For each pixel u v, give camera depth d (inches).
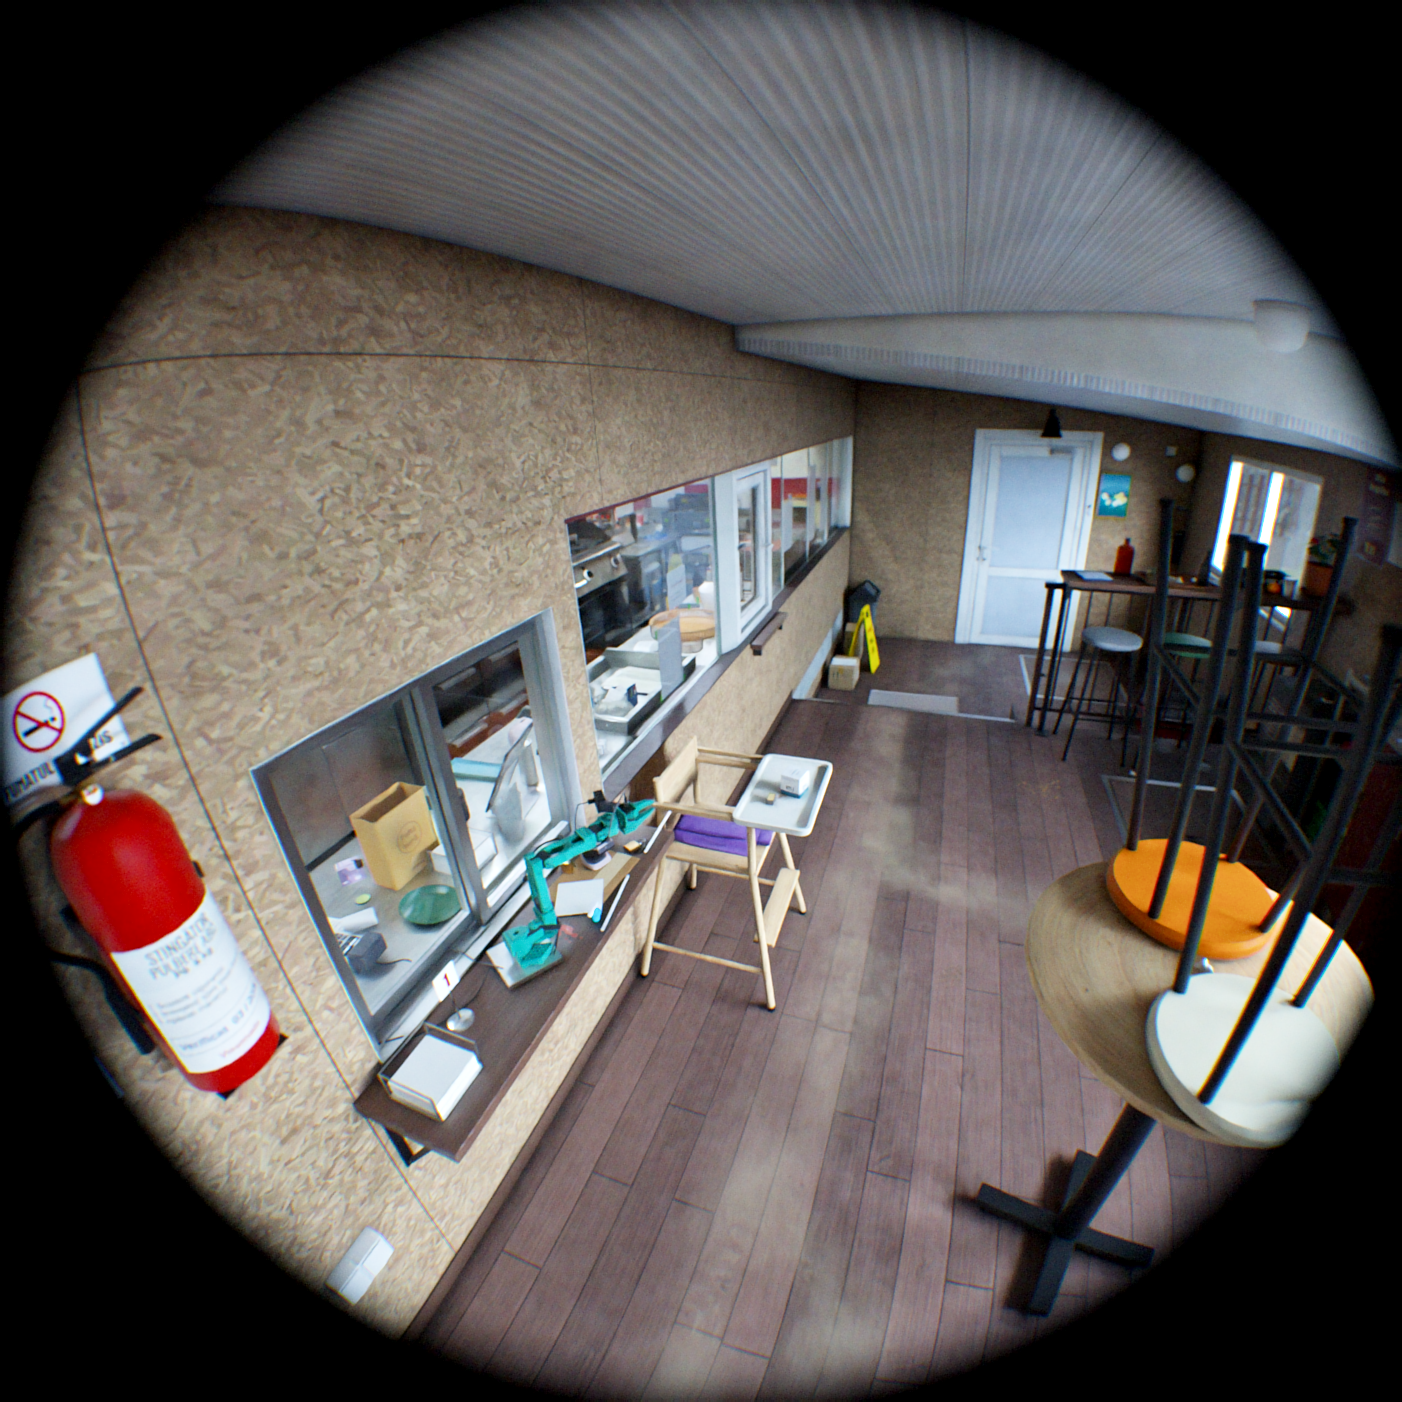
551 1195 63.88
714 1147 68.83
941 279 67.55
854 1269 55.92
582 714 71.17
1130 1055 34.31
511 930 55.84
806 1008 86.21
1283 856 105.72
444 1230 53.91
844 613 263.01
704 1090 75.58
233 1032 28.33
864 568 259.20
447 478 48.00
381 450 41.67
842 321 98.64
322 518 38.04
